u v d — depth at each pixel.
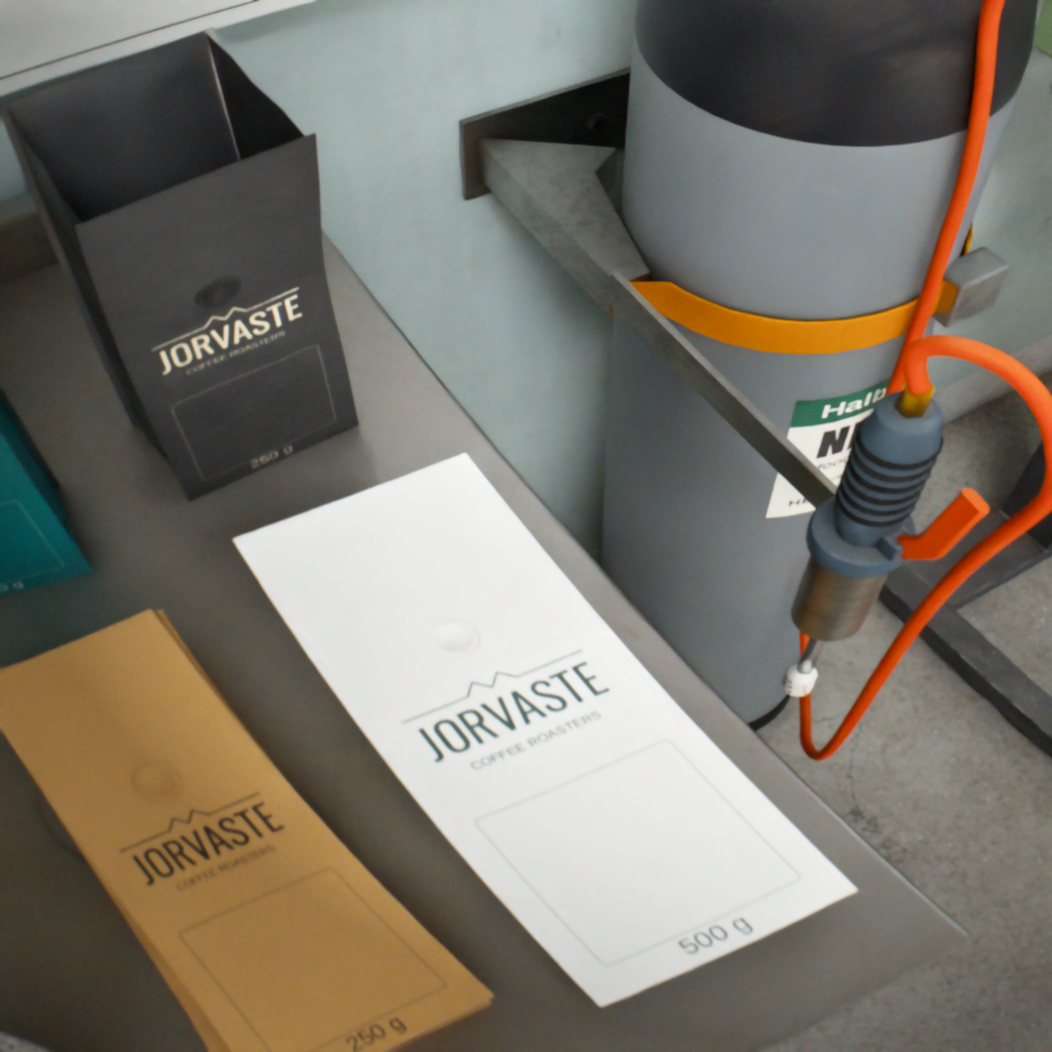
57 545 0.538
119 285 0.483
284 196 0.511
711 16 0.677
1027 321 1.691
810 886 0.469
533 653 0.545
